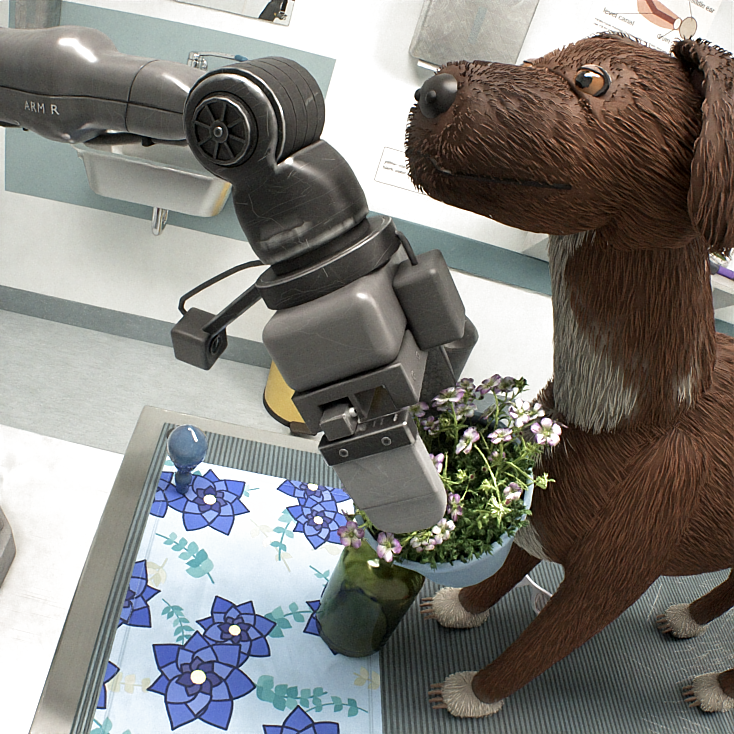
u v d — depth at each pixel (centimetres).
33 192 182.8
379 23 157.8
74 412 180.8
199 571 58.0
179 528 61.5
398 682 54.3
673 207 24.7
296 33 158.8
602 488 35.0
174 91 23.5
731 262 205.6
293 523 66.7
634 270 28.3
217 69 21.9
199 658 50.5
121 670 47.1
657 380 31.6
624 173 23.9
